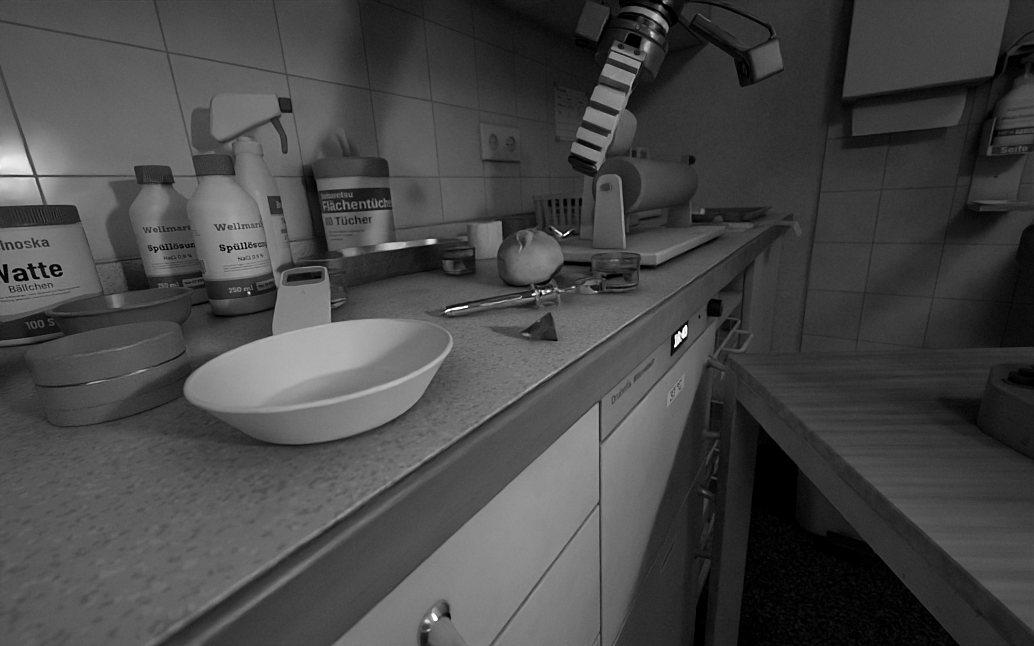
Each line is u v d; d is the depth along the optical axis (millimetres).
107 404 216
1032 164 1036
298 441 176
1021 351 555
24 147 454
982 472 337
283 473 167
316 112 697
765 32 1282
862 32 1064
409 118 845
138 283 534
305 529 137
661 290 430
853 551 1129
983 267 1127
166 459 181
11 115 445
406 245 678
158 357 231
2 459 188
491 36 1006
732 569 656
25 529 144
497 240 720
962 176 1109
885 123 1123
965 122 1083
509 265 464
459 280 546
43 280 363
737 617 679
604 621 408
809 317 1386
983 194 1092
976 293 1147
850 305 1315
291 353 248
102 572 125
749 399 540
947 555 267
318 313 307
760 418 512
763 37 1287
